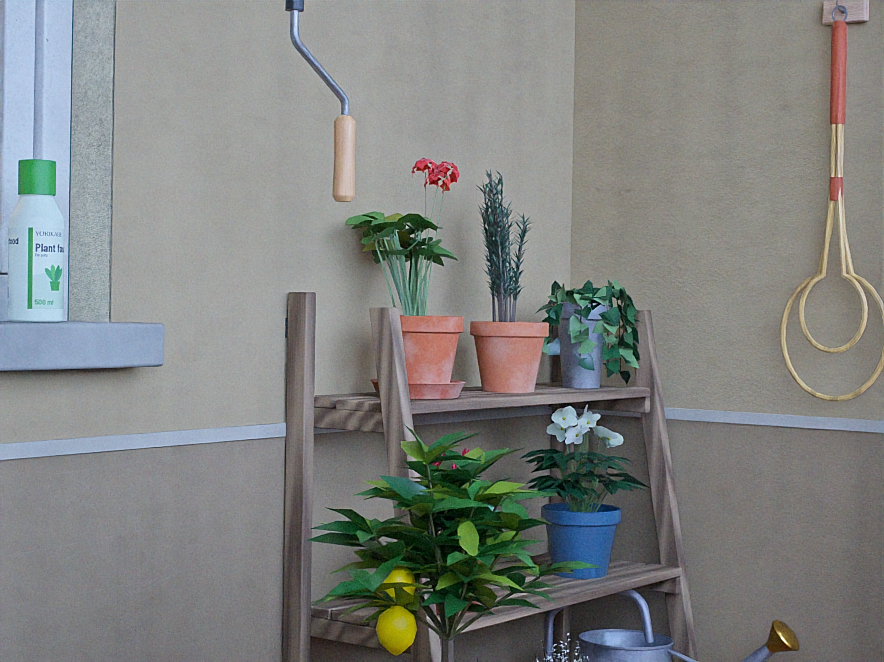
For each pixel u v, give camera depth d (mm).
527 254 3046
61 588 2170
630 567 2945
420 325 2503
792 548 2890
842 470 2835
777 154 2908
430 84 2795
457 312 2873
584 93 3146
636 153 3078
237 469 2434
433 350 2521
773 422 2908
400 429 2380
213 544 2397
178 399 2338
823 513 2856
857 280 2785
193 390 2361
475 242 2912
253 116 2447
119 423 2249
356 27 2634
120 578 2253
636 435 3077
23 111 2228
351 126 2305
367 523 2036
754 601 2934
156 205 2294
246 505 2452
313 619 2512
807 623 2874
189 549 2358
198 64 2353
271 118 2479
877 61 2797
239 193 2427
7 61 2204
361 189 2654
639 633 2972
